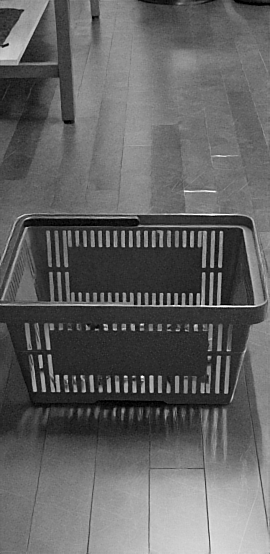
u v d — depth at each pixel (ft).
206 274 4.942
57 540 3.627
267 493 3.857
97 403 4.430
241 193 6.694
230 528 3.677
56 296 5.035
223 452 4.096
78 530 3.675
